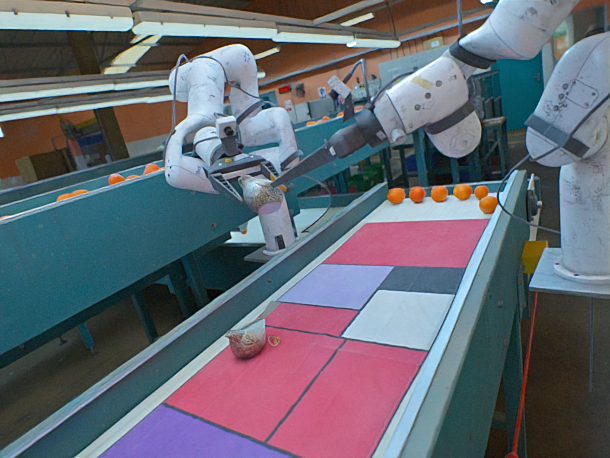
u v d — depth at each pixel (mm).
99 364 2759
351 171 6726
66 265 792
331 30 3362
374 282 892
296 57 10305
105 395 613
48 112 4428
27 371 2894
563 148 579
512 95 8093
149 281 1757
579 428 1448
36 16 1477
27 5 1447
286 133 1082
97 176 3860
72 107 4641
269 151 1120
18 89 3195
